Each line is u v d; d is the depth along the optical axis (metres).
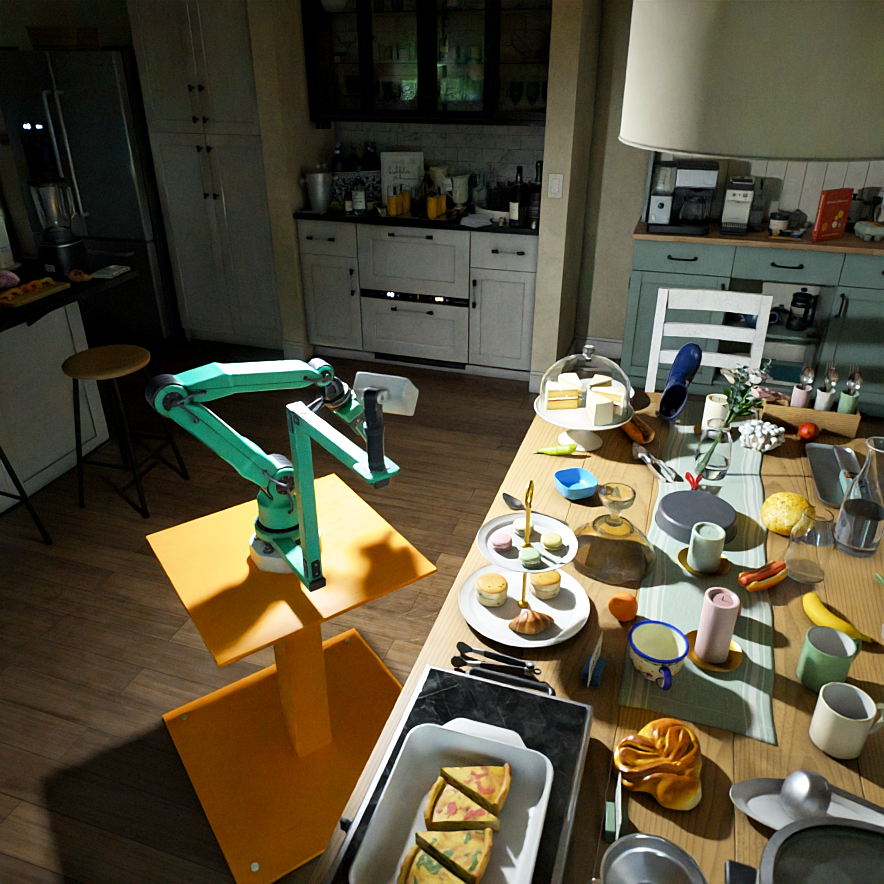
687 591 1.602
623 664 1.418
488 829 1.015
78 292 2.988
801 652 1.367
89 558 2.939
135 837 1.905
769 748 1.248
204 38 4.084
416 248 4.213
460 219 4.161
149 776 2.064
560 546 1.478
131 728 2.209
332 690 2.313
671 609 1.552
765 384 4.093
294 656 1.936
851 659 1.310
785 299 4.245
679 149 1.083
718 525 1.741
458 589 1.612
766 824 1.112
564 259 3.937
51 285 3.015
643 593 1.595
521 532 1.515
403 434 3.840
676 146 1.086
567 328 4.421
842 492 1.939
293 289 4.528
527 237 3.974
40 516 3.203
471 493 3.332
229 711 2.245
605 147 4.228
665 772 1.163
